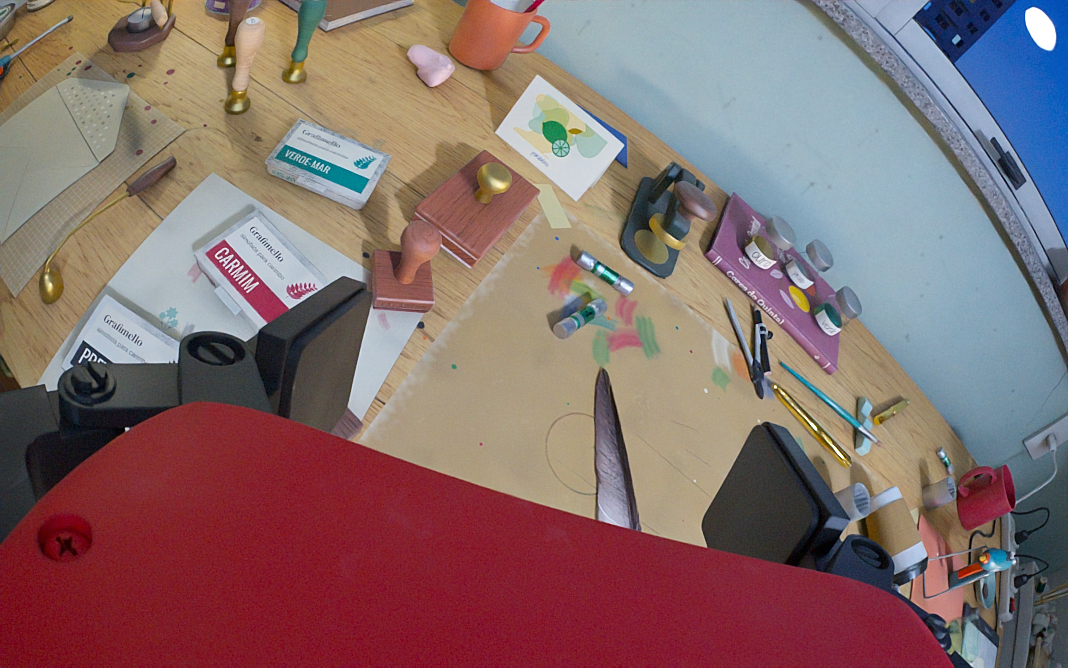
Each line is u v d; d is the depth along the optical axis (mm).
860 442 562
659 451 429
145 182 305
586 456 396
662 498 409
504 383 393
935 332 684
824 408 569
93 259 275
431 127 485
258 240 334
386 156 423
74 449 50
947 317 658
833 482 519
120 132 320
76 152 288
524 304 435
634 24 588
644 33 592
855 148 576
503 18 501
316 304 91
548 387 409
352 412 314
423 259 344
